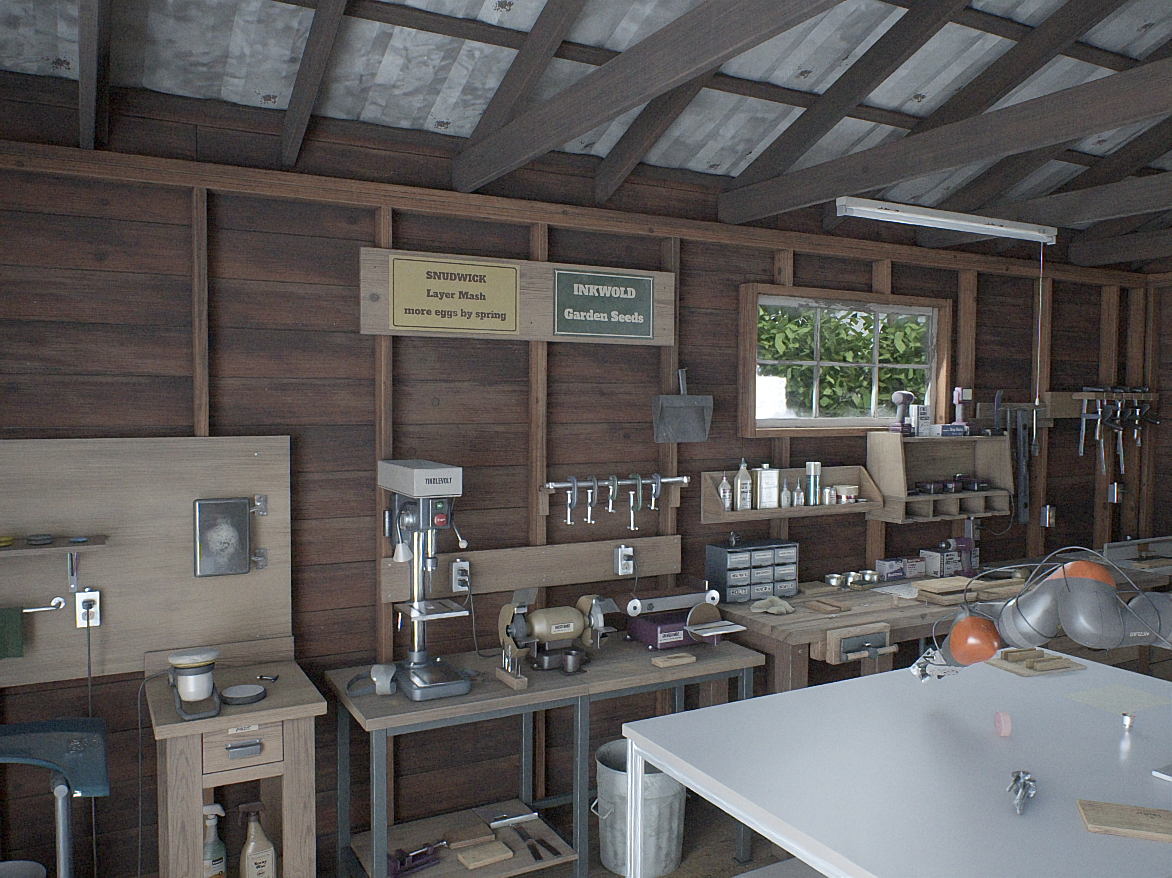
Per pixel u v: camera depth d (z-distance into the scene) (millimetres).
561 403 3718
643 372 3898
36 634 2786
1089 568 2346
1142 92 2410
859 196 4125
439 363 3464
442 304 3344
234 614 3058
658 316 3791
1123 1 3084
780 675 3506
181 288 3029
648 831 3366
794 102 3538
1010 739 2669
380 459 3307
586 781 3146
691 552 4057
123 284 2947
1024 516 4873
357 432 3329
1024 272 4901
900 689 3122
